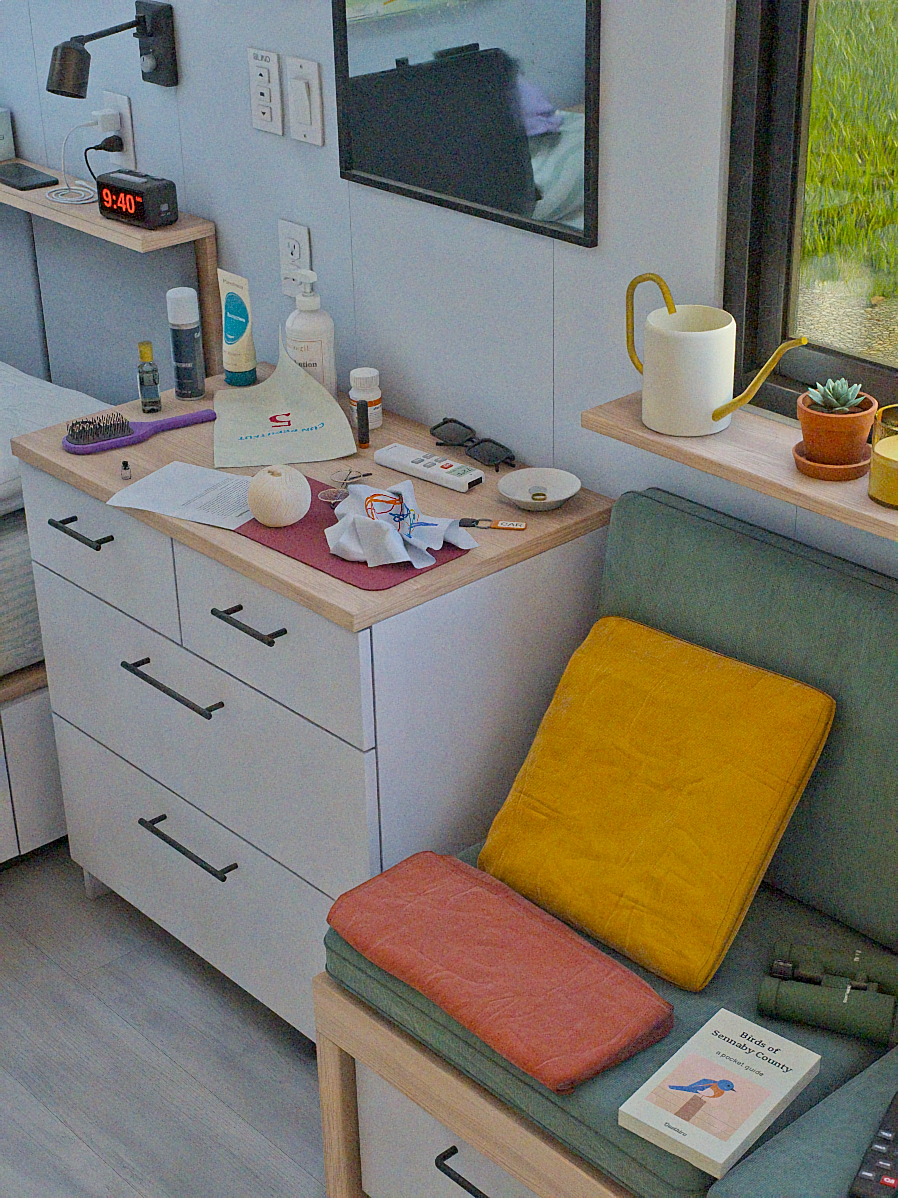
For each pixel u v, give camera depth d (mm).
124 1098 2717
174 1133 2652
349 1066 2389
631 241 2363
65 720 2950
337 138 2721
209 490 2579
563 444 2574
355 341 2840
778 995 2116
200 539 2462
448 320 2668
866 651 2171
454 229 2598
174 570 2556
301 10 2689
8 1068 2779
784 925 2277
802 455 2169
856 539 2249
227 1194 2548
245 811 2619
